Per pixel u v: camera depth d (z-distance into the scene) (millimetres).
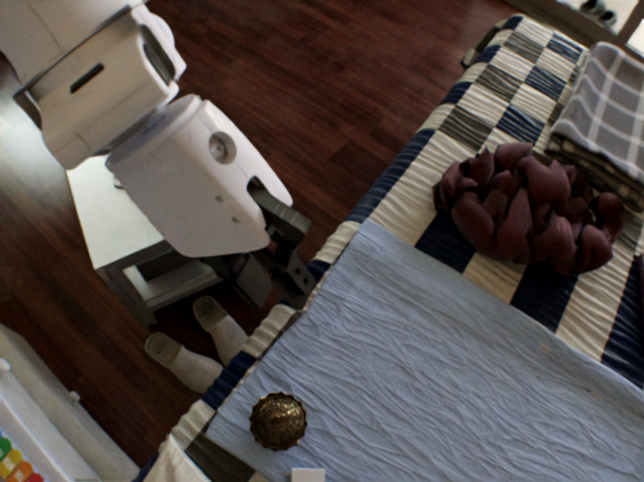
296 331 739
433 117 1021
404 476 641
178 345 1256
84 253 1392
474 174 852
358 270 800
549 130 1020
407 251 825
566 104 1043
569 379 723
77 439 923
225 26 1983
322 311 758
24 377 974
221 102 1745
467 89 1062
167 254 1148
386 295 781
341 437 664
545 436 680
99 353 1245
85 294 1327
